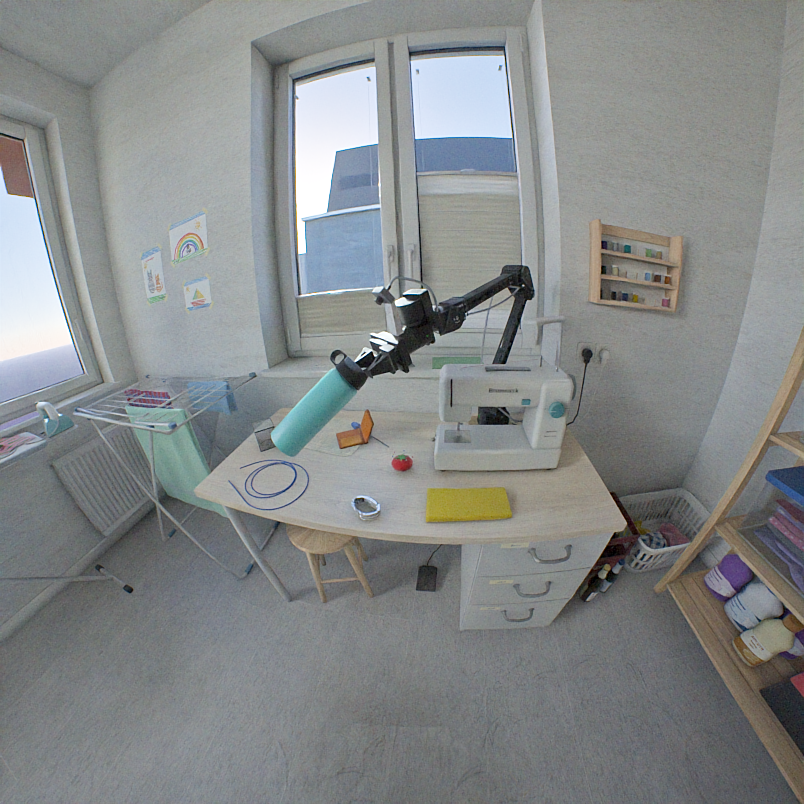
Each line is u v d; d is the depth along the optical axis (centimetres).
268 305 112.3
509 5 51.2
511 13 54.2
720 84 43.0
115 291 112.2
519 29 58.4
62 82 54.5
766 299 61.5
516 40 60.6
